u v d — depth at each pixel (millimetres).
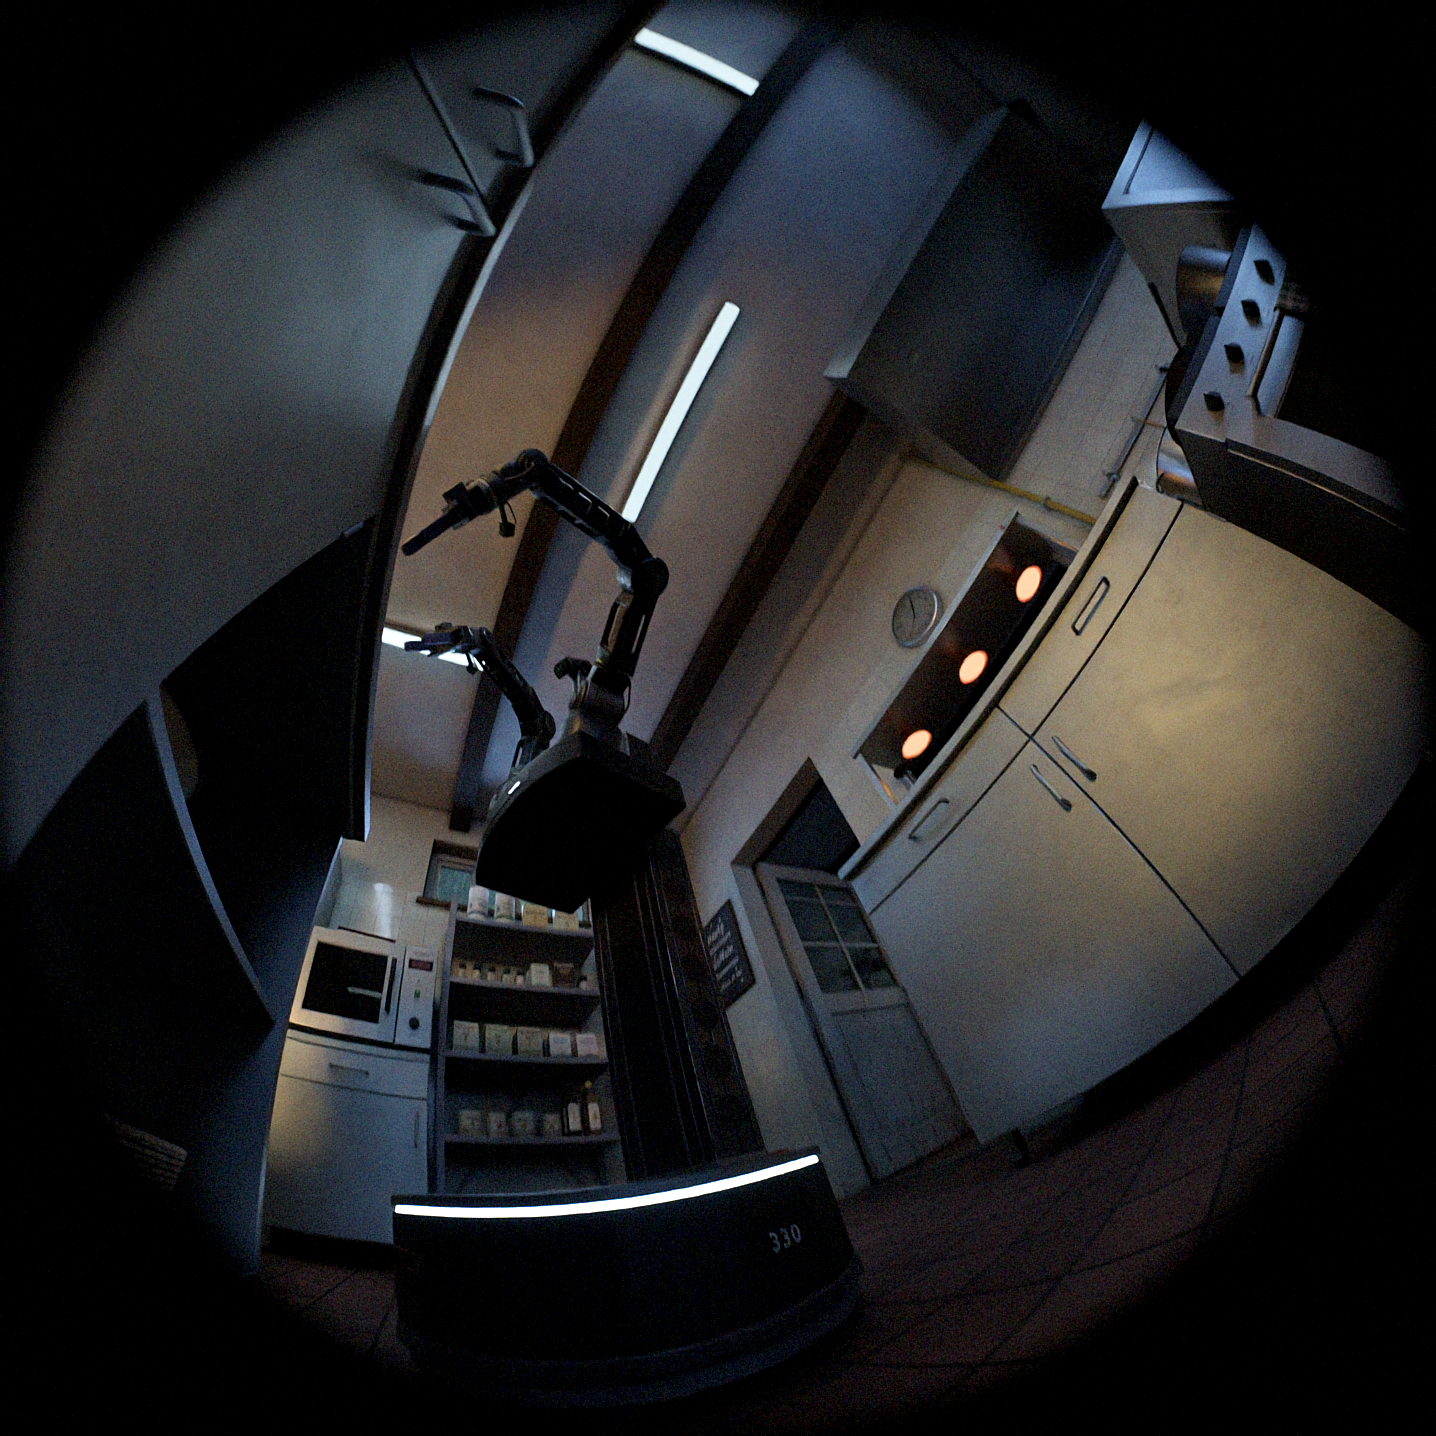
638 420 2043
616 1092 700
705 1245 275
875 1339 221
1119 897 713
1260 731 527
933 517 2173
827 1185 423
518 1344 170
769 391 2084
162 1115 230
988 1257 314
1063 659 953
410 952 1731
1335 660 399
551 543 2293
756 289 1762
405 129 126
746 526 2489
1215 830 574
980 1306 208
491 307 1559
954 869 1092
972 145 1017
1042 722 978
